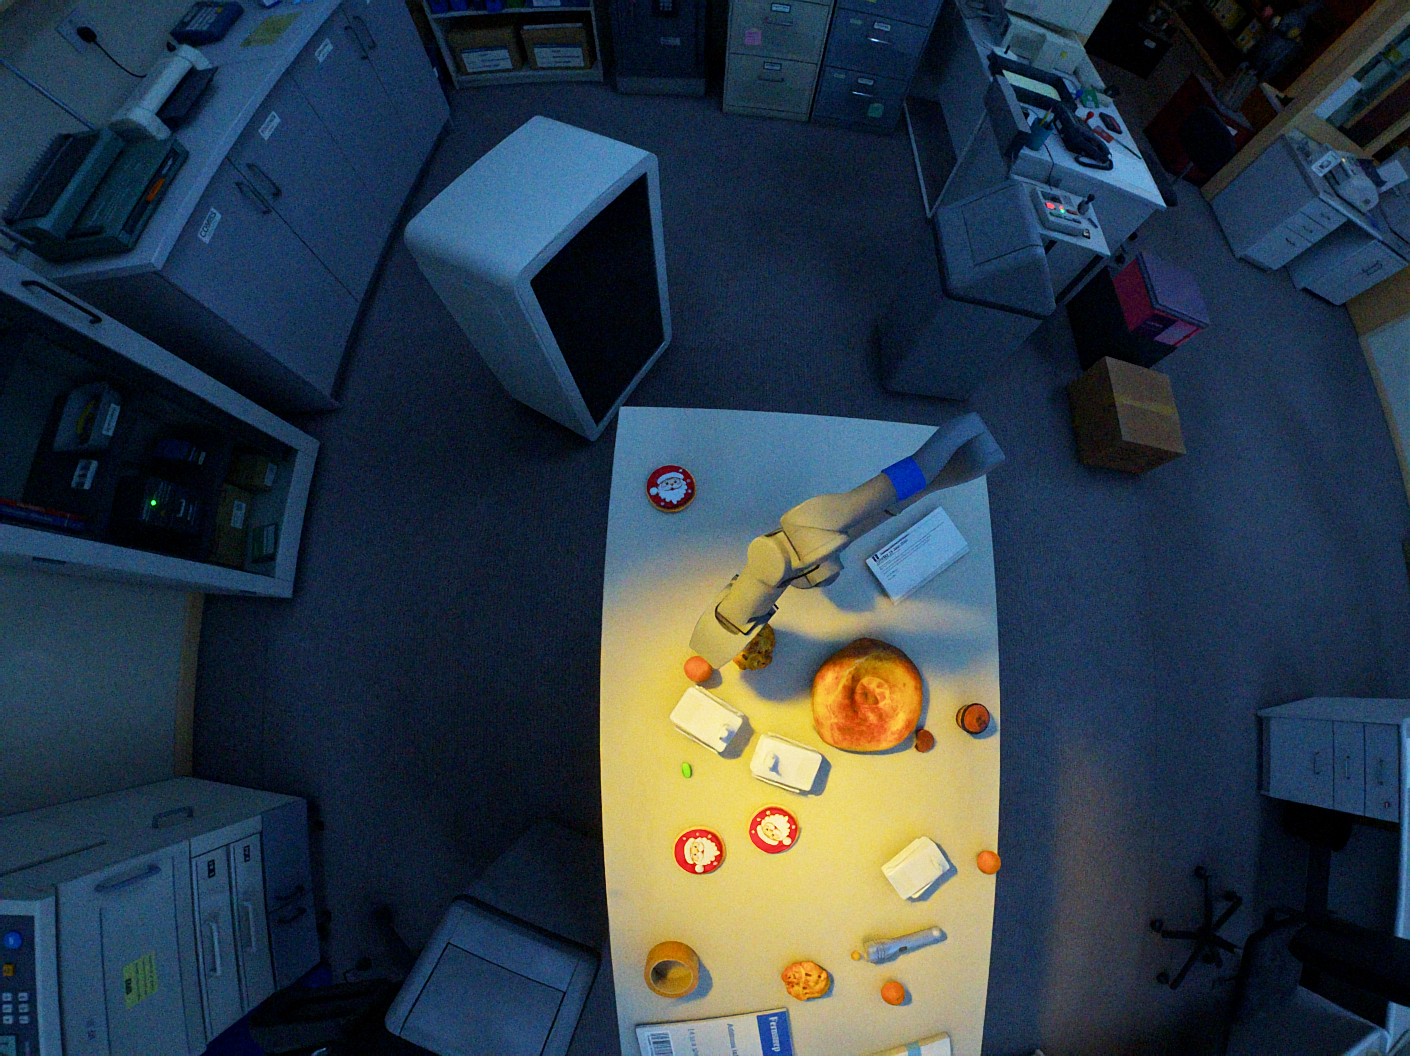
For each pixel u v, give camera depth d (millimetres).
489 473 1613
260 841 996
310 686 1360
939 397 1954
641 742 866
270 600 1377
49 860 518
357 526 1491
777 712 916
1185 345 2347
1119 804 1771
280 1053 707
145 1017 552
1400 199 1974
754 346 1862
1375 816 1316
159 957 619
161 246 694
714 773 876
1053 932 1627
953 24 1766
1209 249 2654
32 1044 358
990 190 1223
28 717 700
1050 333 2142
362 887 1262
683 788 862
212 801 995
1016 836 1679
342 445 1526
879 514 723
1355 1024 1135
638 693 881
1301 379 2589
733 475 984
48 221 546
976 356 1628
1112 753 1805
